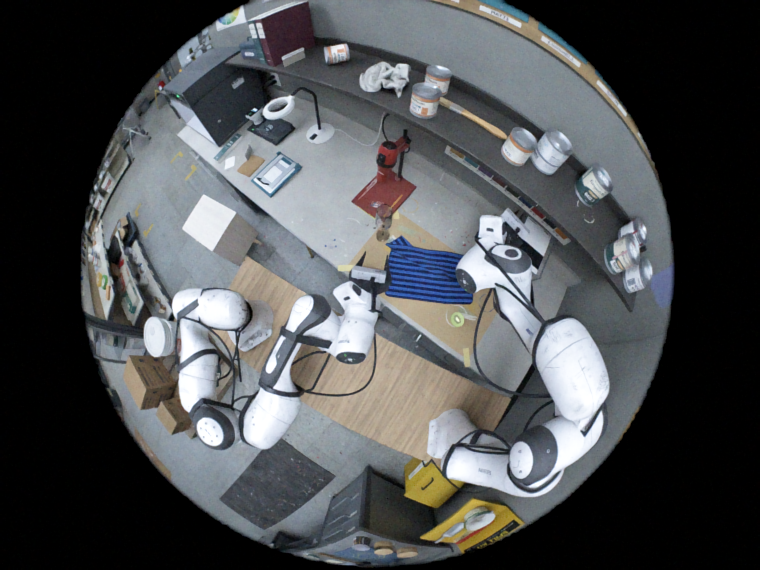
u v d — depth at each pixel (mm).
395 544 636
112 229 2030
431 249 990
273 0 422
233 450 1496
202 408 403
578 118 396
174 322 1507
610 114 282
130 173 2278
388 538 664
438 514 1092
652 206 325
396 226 1014
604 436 528
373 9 442
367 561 543
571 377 251
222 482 1368
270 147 1128
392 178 1054
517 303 514
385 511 973
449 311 930
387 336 1776
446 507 1116
